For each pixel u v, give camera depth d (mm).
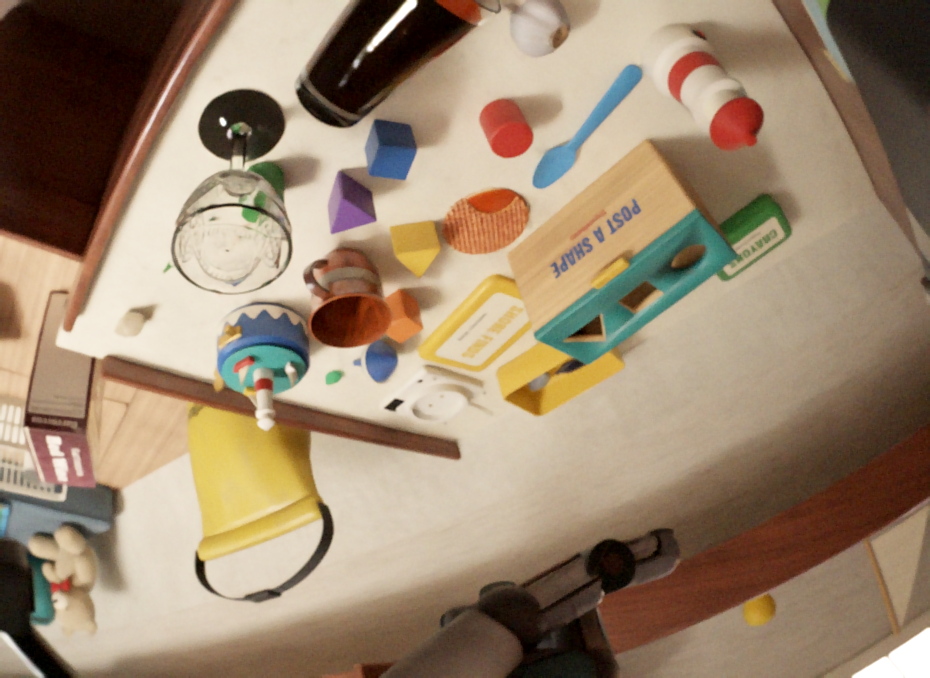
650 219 537
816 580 646
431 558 956
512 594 164
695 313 832
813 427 712
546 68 486
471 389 847
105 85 914
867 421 668
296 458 813
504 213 604
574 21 452
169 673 1132
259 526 795
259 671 1029
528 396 890
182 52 388
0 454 1007
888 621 575
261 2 388
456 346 761
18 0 829
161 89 411
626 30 464
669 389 835
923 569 565
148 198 502
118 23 965
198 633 1128
